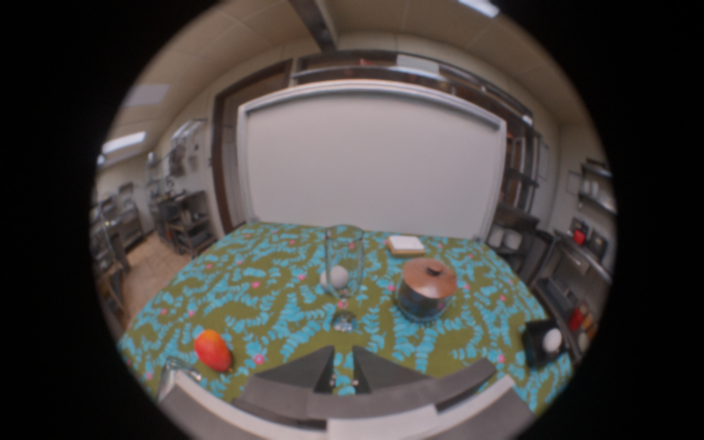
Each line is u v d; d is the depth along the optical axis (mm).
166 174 1315
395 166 583
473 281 383
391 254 538
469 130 452
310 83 796
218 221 1504
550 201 753
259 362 171
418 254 496
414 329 265
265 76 791
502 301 279
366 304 335
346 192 655
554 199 711
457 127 460
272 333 237
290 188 673
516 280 341
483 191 557
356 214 693
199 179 1278
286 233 654
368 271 450
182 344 114
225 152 1610
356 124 525
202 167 1201
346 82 414
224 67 535
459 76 627
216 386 85
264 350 197
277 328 251
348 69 629
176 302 197
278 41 498
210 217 1459
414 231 694
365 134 540
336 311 313
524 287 296
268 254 495
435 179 580
